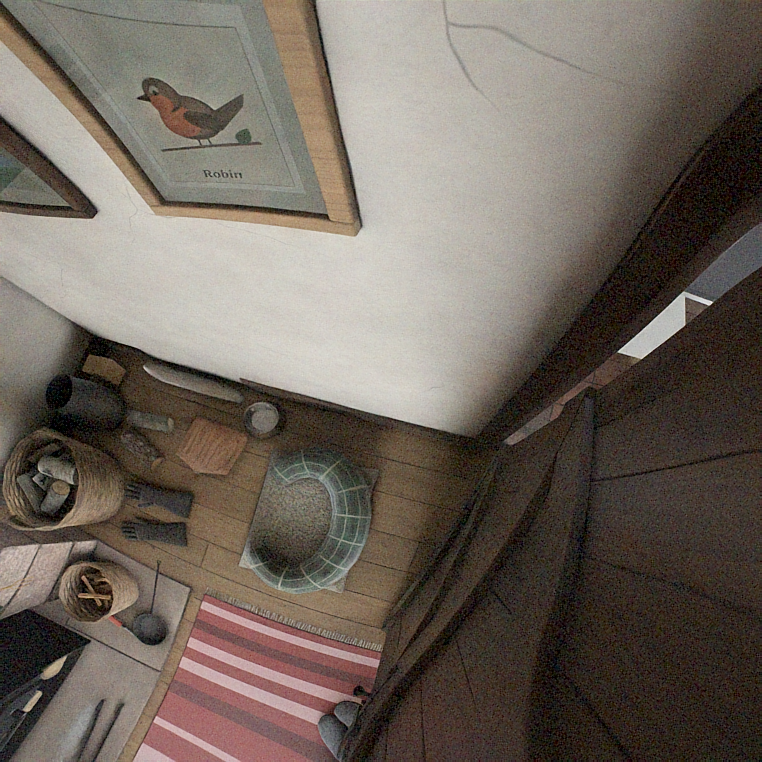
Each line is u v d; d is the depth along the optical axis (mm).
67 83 310
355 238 522
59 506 1466
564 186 328
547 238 412
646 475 357
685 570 210
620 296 437
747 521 187
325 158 352
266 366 1413
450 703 385
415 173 373
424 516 1664
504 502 985
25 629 1455
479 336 709
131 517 1742
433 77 248
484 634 467
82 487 1432
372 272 603
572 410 749
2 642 1373
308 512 1624
